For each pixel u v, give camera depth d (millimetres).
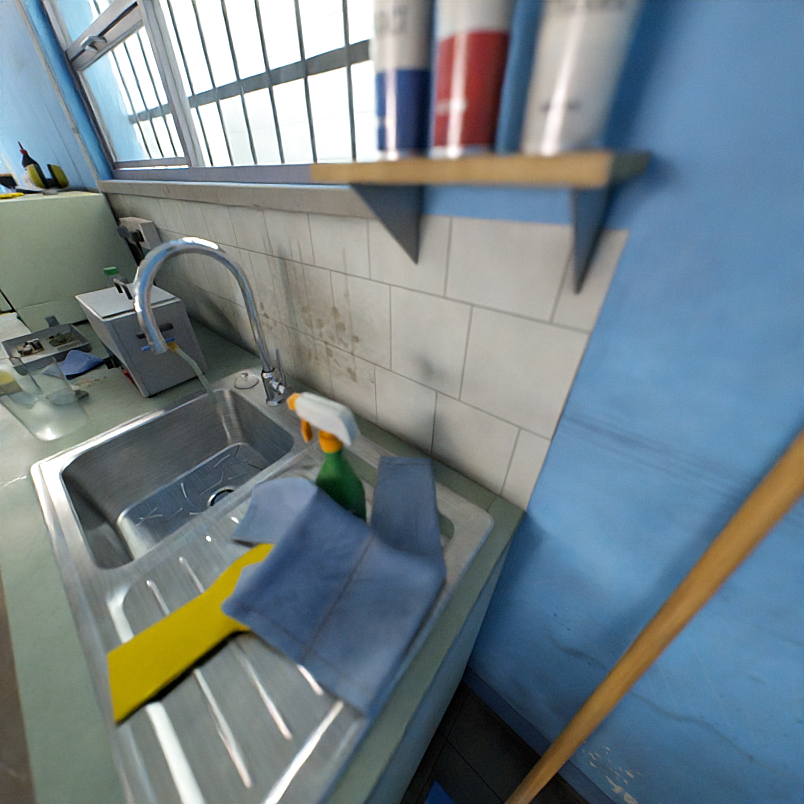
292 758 322
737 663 416
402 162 243
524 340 405
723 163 246
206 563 482
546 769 523
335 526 433
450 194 392
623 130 273
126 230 1139
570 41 196
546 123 220
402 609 412
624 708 600
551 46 203
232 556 490
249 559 470
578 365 375
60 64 1061
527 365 417
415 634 396
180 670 371
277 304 767
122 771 313
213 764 320
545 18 204
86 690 365
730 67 226
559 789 885
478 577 452
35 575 471
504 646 790
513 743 956
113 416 769
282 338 827
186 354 843
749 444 310
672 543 402
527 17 281
